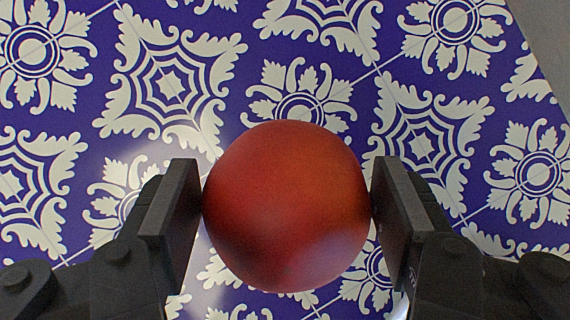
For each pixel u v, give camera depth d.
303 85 0.329
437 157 0.342
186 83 0.323
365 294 0.351
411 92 0.335
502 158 0.346
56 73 0.316
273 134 0.114
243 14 0.320
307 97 0.330
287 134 0.114
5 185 0.322
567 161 0.350
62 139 0.321
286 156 0.108
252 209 0.104
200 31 0.319
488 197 0.349
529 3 1.026
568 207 0.354
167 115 0.324
